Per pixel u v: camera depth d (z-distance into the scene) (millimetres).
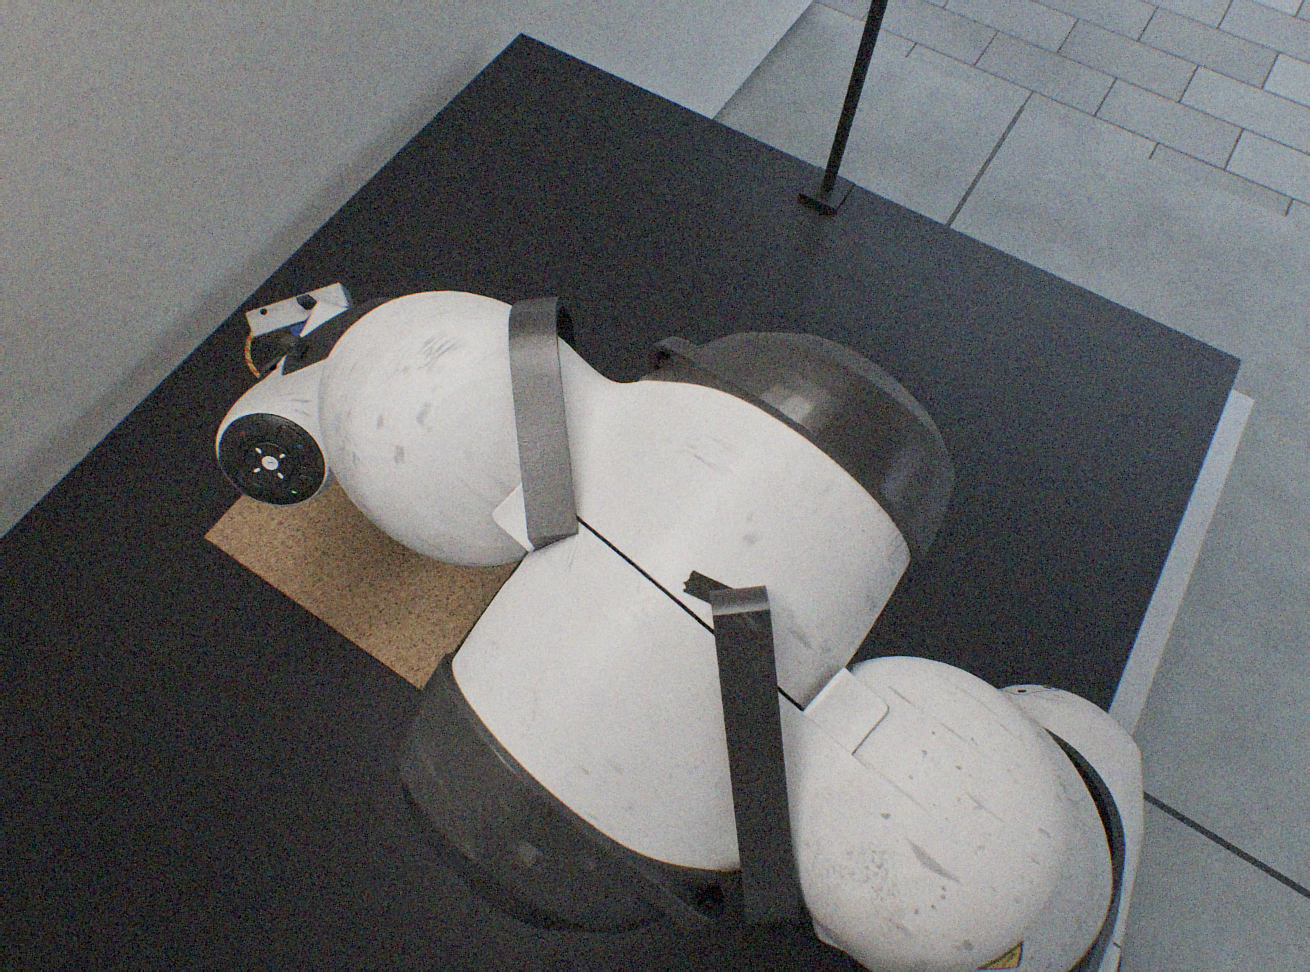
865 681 234
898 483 220
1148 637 819
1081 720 419
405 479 229
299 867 727
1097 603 831
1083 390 937
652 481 223
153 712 784
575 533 225
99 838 737
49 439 939
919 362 953
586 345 962
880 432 219
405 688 794
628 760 201
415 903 716
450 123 1114
